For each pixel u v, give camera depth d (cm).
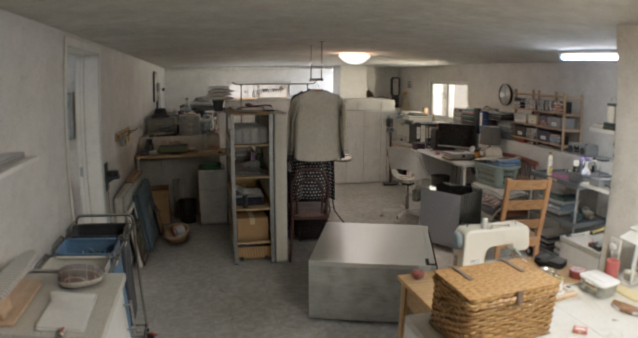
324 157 455.8
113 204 411.4
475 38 346.6
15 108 184.0
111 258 226.7
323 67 1003.0
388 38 386.3
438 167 728.7
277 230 451.3
